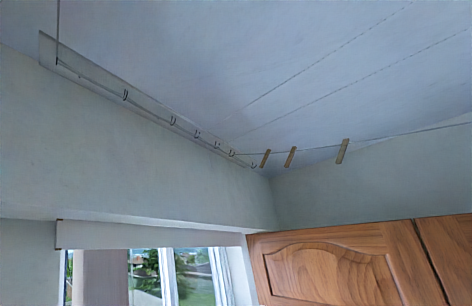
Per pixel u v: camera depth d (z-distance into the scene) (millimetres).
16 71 338
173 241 603
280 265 745
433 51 371
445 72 418
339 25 323
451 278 434
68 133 371
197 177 612
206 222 582
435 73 420
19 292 385
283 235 742
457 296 426
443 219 447
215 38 338
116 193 406
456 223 432
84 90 419
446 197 572
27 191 303
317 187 845
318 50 364
